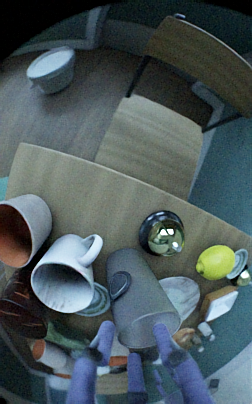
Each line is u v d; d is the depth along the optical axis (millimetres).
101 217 211
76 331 245
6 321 77
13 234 139
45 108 481
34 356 164
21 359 819
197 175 940
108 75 547
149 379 691
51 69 237
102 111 663
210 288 387
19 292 100
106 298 244
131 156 449
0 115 280
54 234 187
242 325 410
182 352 68
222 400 259
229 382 306
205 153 912
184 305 351
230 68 154
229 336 433
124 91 651
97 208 204
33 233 111
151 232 218
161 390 197
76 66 403
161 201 241
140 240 235
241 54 265
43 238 143
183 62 177
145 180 497
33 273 109
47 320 120
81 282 190
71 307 147
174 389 488
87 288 171
